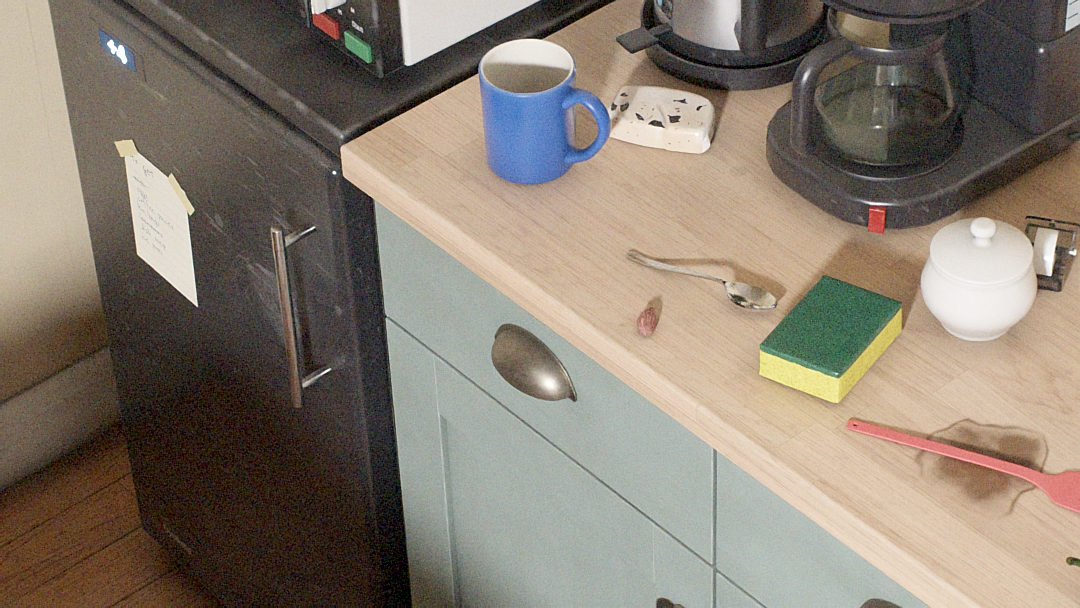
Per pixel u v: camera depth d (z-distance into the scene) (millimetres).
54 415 3360
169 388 2992
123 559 3266
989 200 2321
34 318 3287
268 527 2953
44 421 3354
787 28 2434
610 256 2286
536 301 2267
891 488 2071
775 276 2259
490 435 2484
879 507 2057
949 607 2004
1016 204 2316
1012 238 2168
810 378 2136
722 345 2198
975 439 2107
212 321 2824
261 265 2674
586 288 2257
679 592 2346
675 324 2219
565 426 2370
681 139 2375
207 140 2642
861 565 2110
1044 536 2028
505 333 2364
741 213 2321
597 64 2487
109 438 3423
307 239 2572
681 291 2249
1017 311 2159
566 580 2514
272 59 2547
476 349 2431
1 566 3266
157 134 2723
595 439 2340
